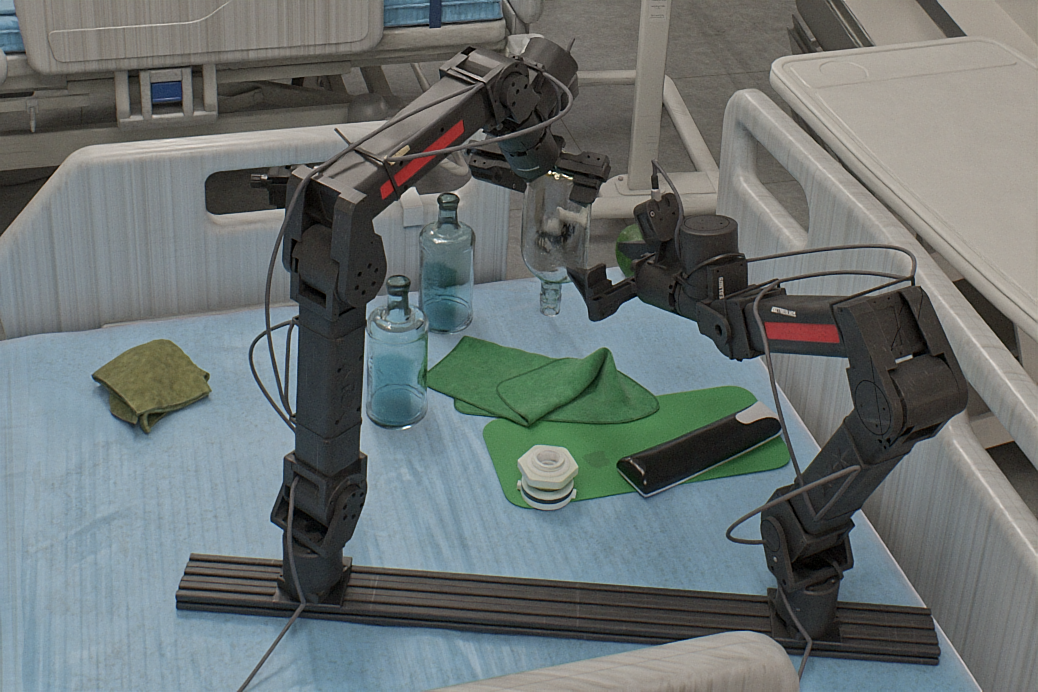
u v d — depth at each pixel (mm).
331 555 1523
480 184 2136
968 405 2835
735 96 2156
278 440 1797
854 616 1563
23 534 1633
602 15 4614
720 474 1780
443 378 1920
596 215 3355
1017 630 1530
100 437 1785
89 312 2033
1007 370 1544
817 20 2981
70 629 1517
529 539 1669
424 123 1477
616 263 3340
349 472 1520
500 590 1568
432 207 2128
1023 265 1728
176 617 1539
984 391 1561
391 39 3169
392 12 3154
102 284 2022
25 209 1975
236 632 1526
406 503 1710
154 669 1479
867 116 2057
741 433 1813
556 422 1852
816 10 2959
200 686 1462
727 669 1240
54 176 1964
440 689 1200
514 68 1546
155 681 1466
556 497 1704
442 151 1412
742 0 4786
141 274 2033
